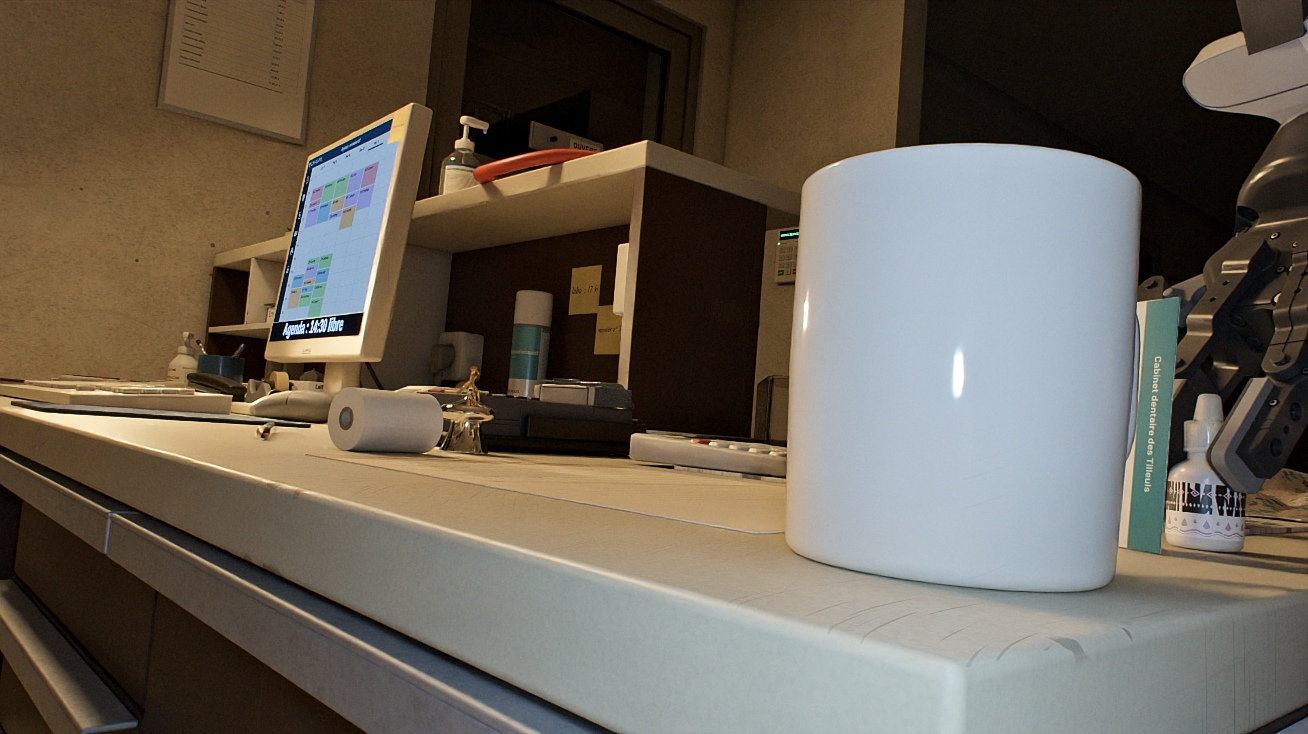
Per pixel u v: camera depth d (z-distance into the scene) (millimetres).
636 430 827
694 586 172
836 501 211
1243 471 324
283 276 1507
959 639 143
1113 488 207
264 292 1948
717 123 3226
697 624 162
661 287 1032
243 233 2178
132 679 502
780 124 3069
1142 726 167
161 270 2062
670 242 1041
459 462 510
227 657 400
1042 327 197
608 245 1345
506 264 1543
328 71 2312
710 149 3204
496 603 209
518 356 1369
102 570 575
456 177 1607
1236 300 368
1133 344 214
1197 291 405
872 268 209
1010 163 199
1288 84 378
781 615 152
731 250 1106
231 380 1571
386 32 2413
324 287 1340
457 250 1648
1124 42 3795
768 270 3041
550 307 1389
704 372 1077
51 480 597
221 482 354
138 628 504
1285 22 361
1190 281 412
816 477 217
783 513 342
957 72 4203
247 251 1965
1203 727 188
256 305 1938
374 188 1267
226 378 1577
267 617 304
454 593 222
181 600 371
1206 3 3425
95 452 512
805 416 223
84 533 508
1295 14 357
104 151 1988
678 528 270
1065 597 195
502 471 460
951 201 201
